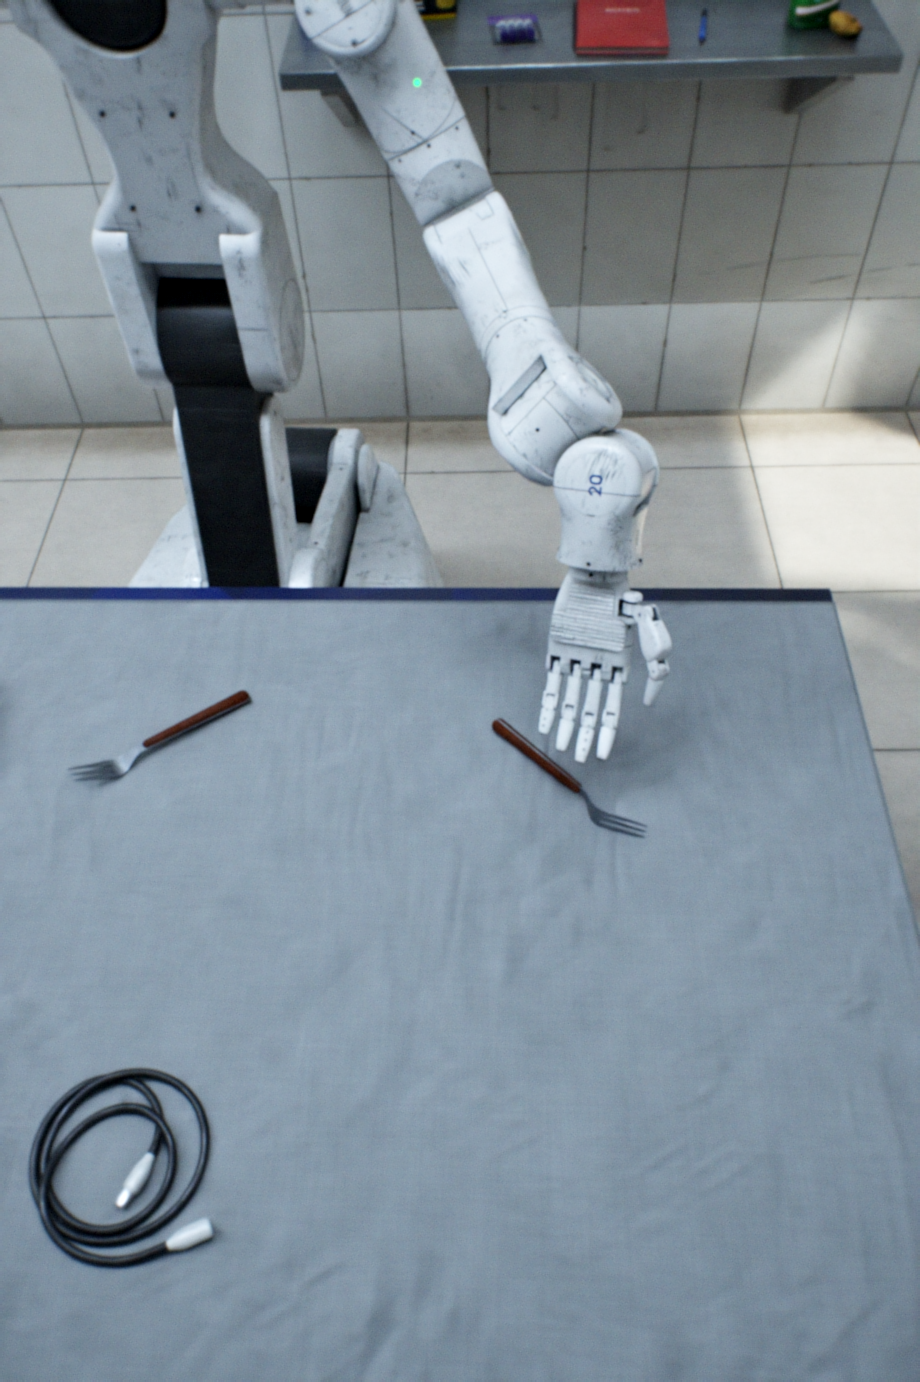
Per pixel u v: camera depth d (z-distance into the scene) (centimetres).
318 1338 79.6
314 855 105.2
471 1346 79.0
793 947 97.7
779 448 253.4
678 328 244.4
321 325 244.4
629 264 232.4
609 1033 93.3
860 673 210.3
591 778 109.8
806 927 98.9
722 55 173.4
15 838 107.4
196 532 154.5
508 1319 80.0
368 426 263.2
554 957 97.8
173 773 111.8
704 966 96.8
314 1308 80.8
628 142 212.4
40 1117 90.2
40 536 242.0
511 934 99.3
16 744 114.8
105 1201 86.0
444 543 236.7
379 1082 91.2
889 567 228.0
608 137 211.6
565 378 91.6
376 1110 89.8
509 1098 90.1
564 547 96.9
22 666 121.6
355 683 118.6
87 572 234.4
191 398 140.7
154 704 117.6
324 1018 94.9
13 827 108.2
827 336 245.7
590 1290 81.0
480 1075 91.3
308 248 230.0
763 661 118.8
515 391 97.0
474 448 256.7
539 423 93.9
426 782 110.1
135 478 253.6
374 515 187.3
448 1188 85.8
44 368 253.8
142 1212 84.7
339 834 106.6
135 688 119.1
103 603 127.4
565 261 231.9
